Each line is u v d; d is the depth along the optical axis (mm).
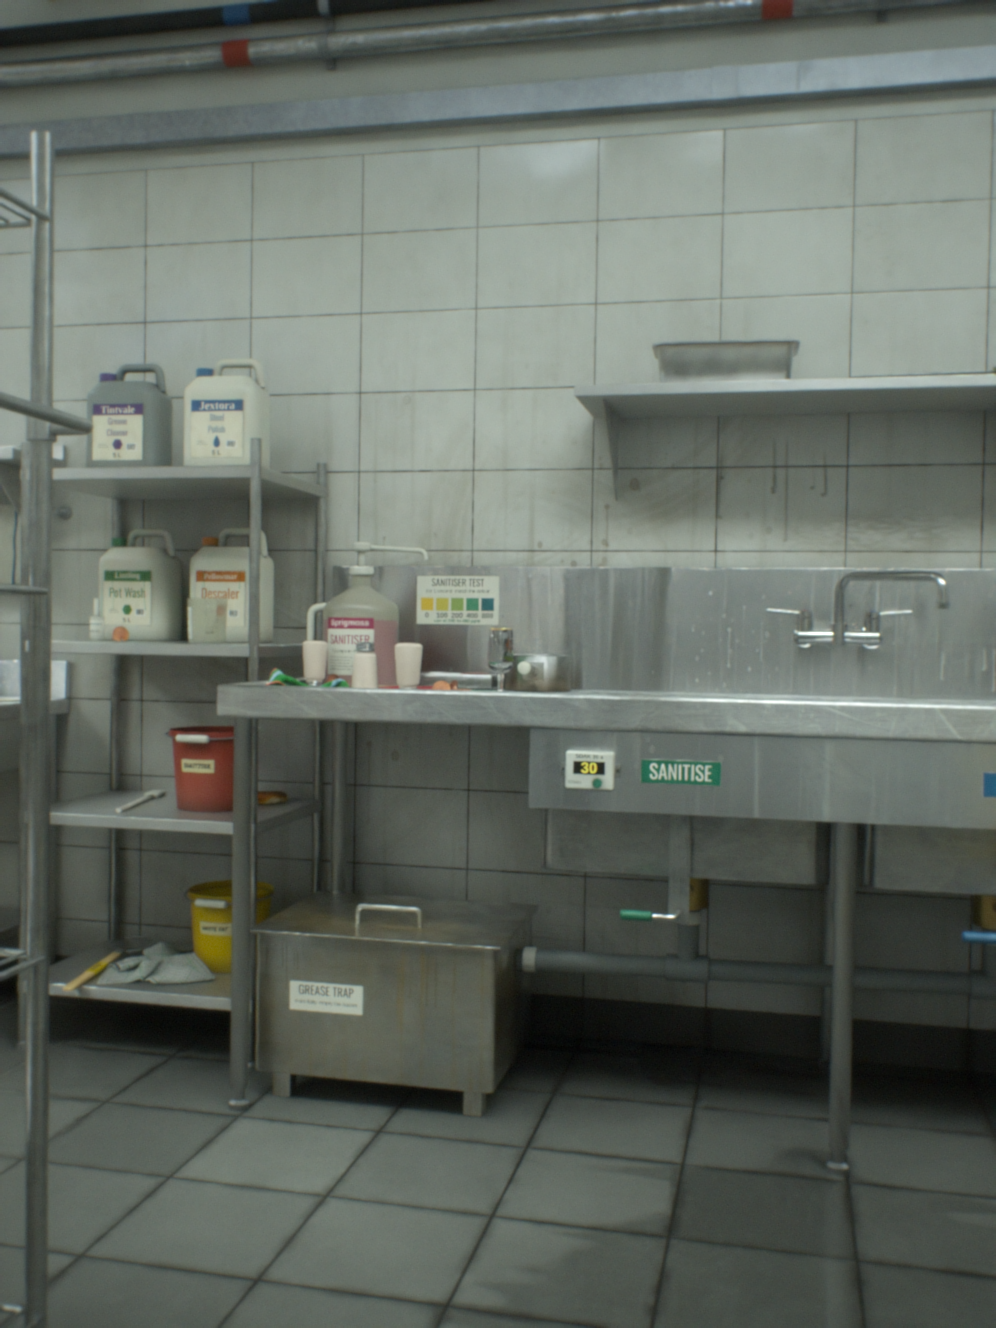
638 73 3012
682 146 3043
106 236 3383
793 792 2347
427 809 3224
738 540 3036
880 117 2941
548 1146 2475
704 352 2813
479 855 3197
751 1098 2749
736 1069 2932
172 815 2953
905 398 2770
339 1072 2652
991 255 2895
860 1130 2581
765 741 2356
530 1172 2354
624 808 2417
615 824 2490
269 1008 2683
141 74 3311
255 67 3278
